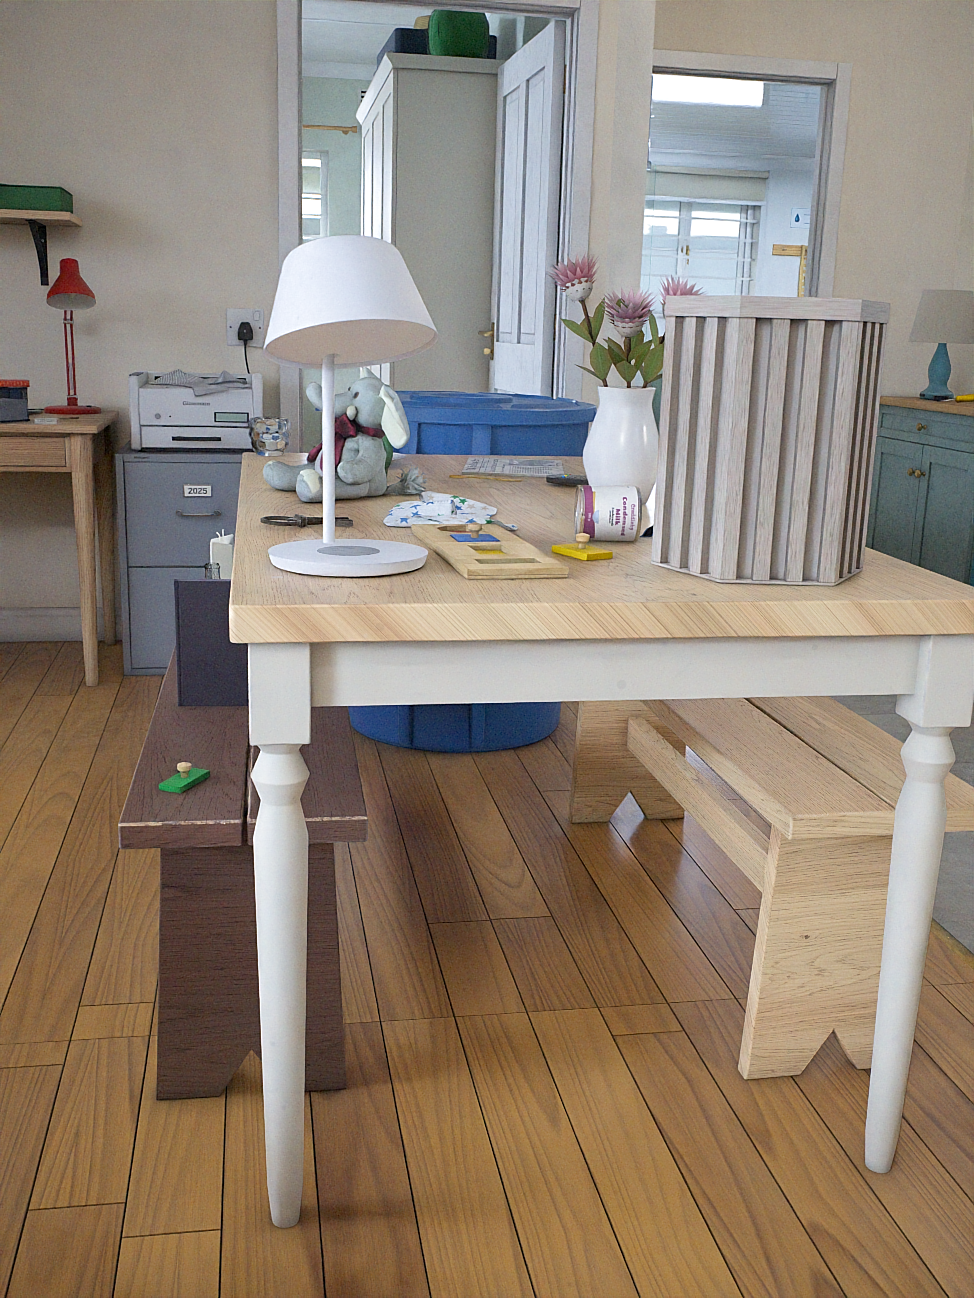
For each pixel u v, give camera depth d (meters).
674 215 8.680
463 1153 1.670
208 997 1.735
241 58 3.926
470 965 2.166
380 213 5.533
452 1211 1.559
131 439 3.734
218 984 1.733
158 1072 1.751
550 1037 1.952
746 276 8.841
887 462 5.242
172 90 3.915
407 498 2.140
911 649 1.483
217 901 1.703
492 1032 1.961
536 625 1.356
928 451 4.904
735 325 1.422
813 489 1.473
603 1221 1.549
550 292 4.385
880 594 1.452
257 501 2.051
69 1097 1.763
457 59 4.986
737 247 8.817
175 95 3.920
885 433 5.239
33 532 4.163
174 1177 1.605
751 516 1.481
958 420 4.690
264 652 1.331
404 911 2.359
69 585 4.224
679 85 6.210
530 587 1.431
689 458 1.520
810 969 1.828
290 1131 1.484
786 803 1.677
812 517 1.481
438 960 2.184
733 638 1.441
